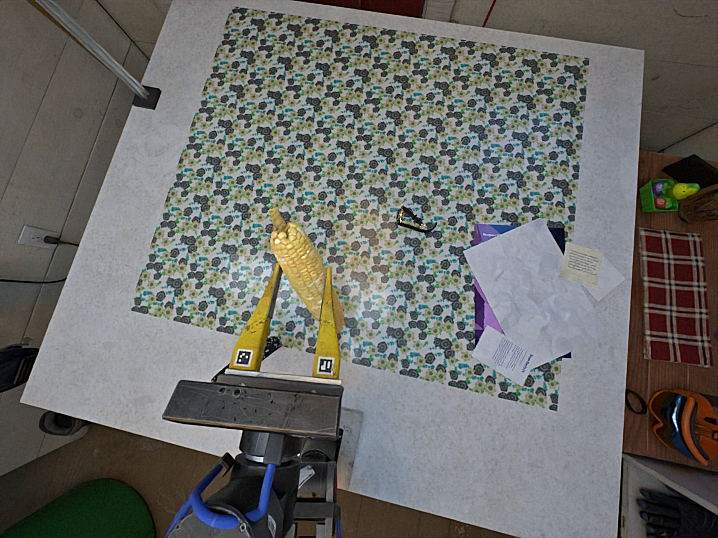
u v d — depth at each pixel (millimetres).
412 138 658
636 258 896
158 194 660
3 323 926
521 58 682
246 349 262
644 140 1191
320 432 174
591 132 645
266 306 283
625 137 639
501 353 569
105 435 1299
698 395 784
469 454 543
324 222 631
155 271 627
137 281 626
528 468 535
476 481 534
